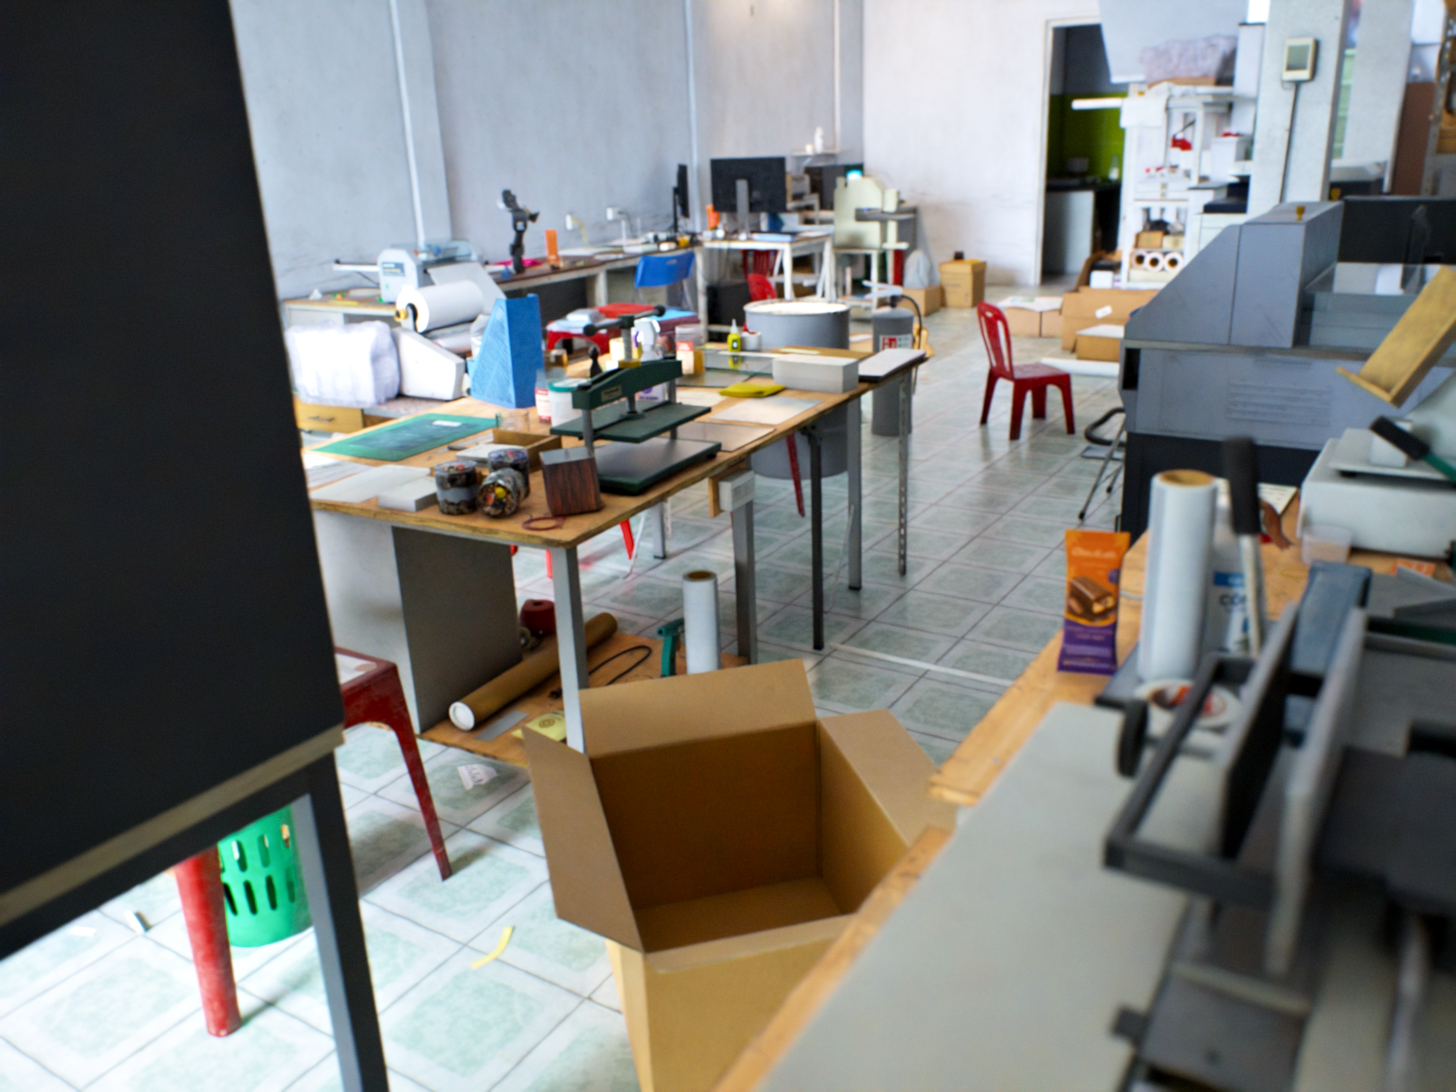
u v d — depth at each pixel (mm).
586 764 2183
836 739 2246
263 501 1314
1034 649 3470
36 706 1139
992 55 10540
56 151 1078
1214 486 1313
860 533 3901
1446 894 760
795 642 3583
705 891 2390
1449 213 4029
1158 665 1383
